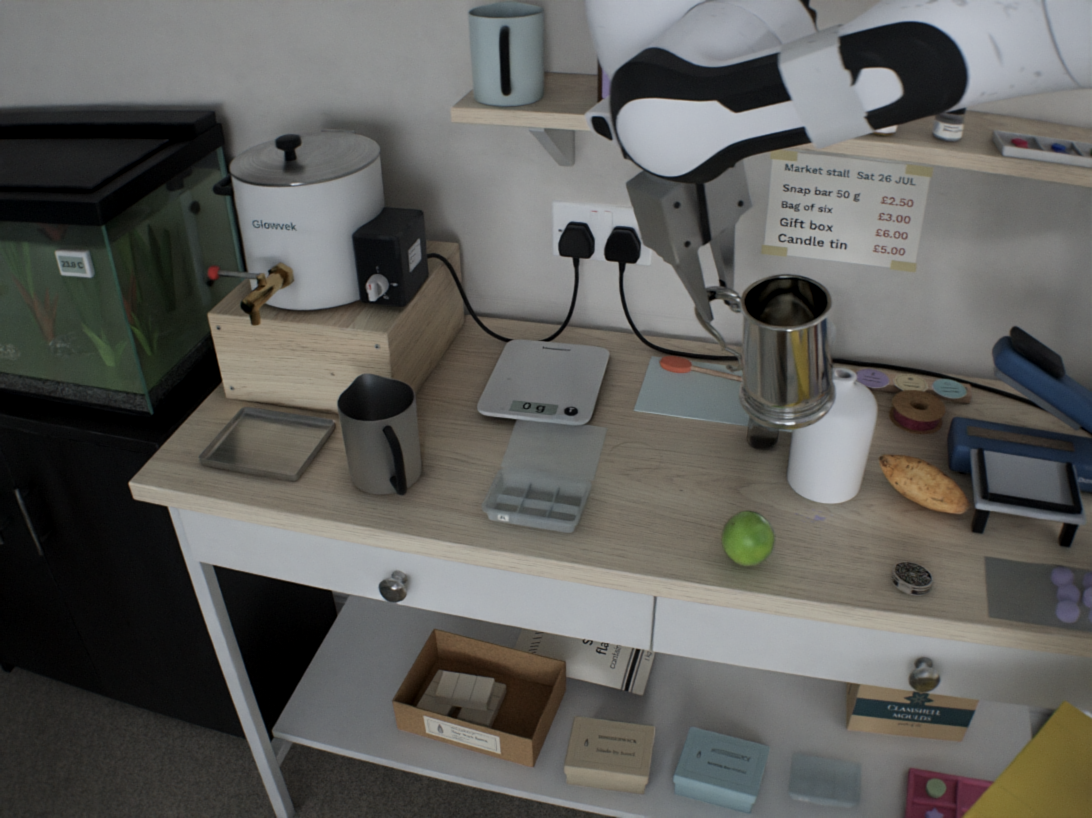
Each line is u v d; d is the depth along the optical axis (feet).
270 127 4.667
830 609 3.206
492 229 4.676
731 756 4.742
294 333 3.997
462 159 4.509
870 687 4.829
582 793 4.791
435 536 3.530
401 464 3.484
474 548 3.480
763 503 3.646
